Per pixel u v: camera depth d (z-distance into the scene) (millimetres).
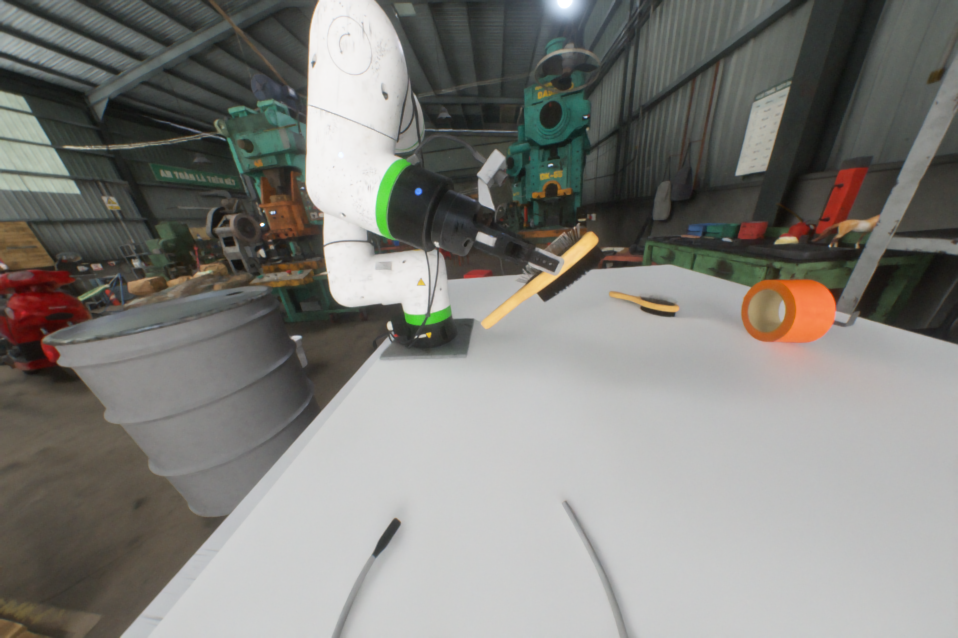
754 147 1729
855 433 313
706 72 2084
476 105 10023
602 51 3953
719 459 304
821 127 1335
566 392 455
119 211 6417
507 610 203
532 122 2787
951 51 875
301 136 2575
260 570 243
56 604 747
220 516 978
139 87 6167
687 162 2422
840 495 251
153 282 2733
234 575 240
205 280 2872
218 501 955
